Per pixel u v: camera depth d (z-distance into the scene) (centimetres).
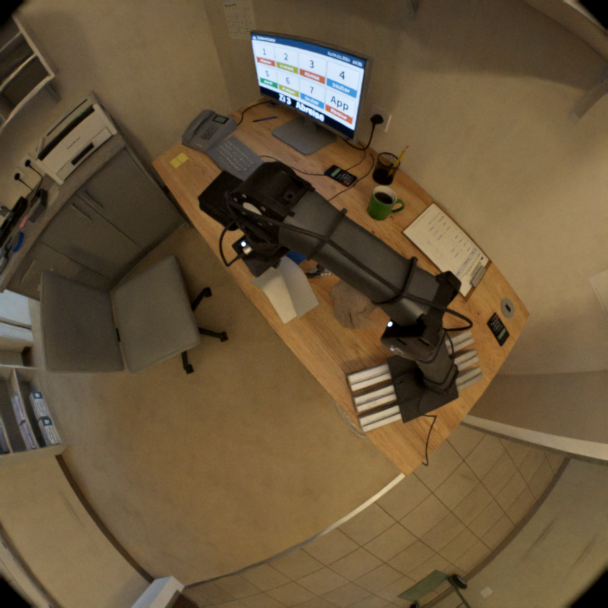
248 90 111.4
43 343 50.5
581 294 39.5
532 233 48.3
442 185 69.2
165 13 50.9
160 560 92.6
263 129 87.9
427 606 67.3
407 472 54.1
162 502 110.2
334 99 57.5
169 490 113.3
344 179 77.5
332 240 22.5
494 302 66.0
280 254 40.6
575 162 24.1
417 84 46.5
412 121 59.2
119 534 96.7
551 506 72.8
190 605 75.9
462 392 59.4
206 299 146.2
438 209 74.8
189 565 93.7
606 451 19.2
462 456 114.4
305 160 81.7
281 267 54.8
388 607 75.6
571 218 33.3
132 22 44.5
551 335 57.7
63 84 46.7
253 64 87.5
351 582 89.8
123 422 125.4
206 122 84.2
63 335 60.3
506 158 41.8
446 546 93.1
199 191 79.6
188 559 95.7
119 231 114.6
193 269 151.8
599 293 32.5
